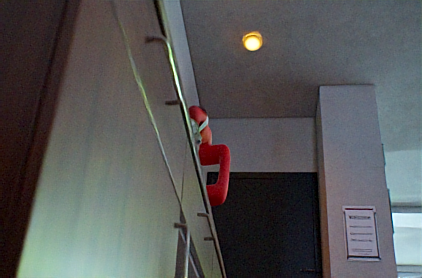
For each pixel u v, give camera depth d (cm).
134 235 71.5
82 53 51.9
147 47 79.6
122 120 65.9
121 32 66.3
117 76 63.8
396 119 410.6
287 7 323.0
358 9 318.8
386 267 312.5
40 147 43.7
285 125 419.2
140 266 74.7
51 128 44.6
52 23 50.5
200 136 193.1
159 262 87.5
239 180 400.4
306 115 417.5
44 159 43.1
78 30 50.8
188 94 361.3
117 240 63.6
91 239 54.3
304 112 414.3
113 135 62.1
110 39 61.1
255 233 377.4
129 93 69.3
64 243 47.2
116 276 63.1
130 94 69.8
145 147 78.1
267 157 407.6
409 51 345.2
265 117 425.2
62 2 51.8
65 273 47.4
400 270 698.3
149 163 80.6
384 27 329.2
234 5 325.8
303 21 331.7
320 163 380.0
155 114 85.0
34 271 41.1
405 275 697.4
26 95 46.5
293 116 420.3
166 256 93.5
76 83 50.3
